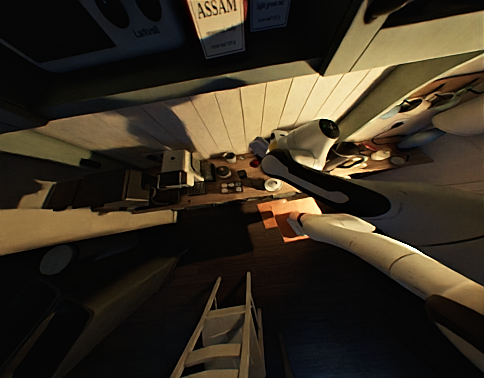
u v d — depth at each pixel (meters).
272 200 1.524
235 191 0.690
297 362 0.964
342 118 0.577
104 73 0.190
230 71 0.156
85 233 0.684
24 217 0.515
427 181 0.882
